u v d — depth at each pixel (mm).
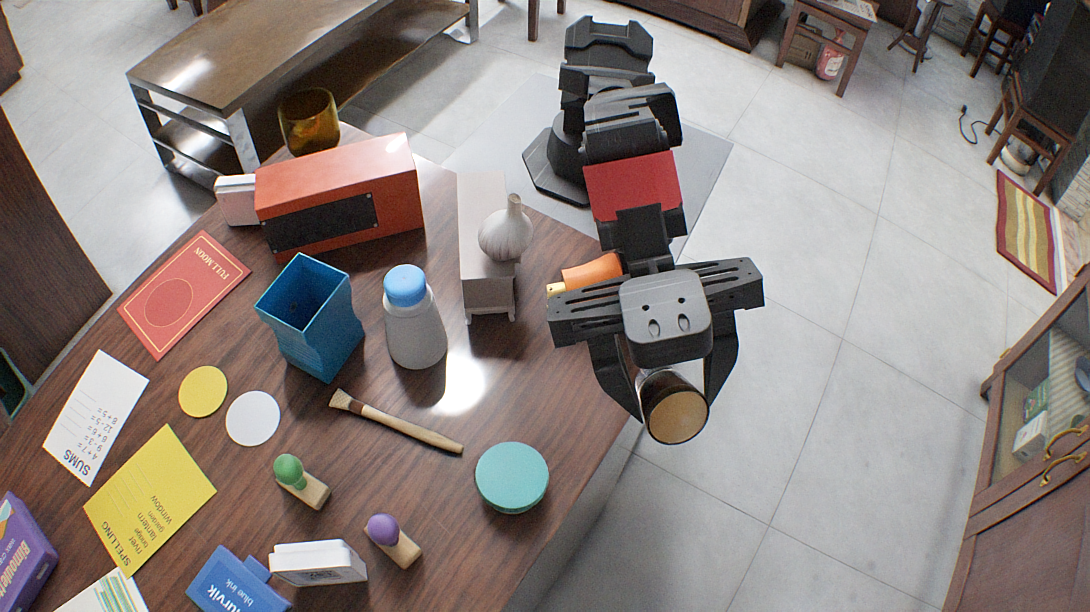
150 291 644
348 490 531
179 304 636
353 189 631
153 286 649
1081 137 1872
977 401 1458
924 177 2029
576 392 604
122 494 495
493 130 1091
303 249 673
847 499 1296
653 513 1278
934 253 1790
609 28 643
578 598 1162
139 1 2801
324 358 565
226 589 444
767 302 1626
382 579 485
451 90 2114
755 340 1551
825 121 2164
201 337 615
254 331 624
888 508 1279
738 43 2405
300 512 514
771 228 1792
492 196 645
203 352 604
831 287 1671
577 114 942
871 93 2348
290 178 629
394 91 2106
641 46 625
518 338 637
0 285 1110
